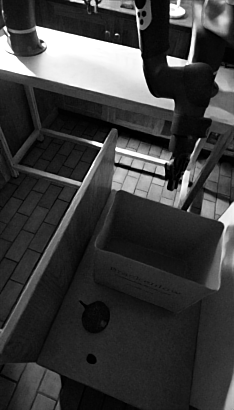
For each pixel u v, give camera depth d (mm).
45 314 596
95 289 768
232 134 971
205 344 651
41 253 1461
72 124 2148
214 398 522
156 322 728
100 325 661
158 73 668
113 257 555
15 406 1064
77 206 573
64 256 596
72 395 1099
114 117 1976
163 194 1784
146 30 612
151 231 751
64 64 1097
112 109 1920
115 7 1382
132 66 1134
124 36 1478
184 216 632
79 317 720
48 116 2054
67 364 653
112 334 701
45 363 651
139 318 731
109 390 629
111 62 1140
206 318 700
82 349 675
